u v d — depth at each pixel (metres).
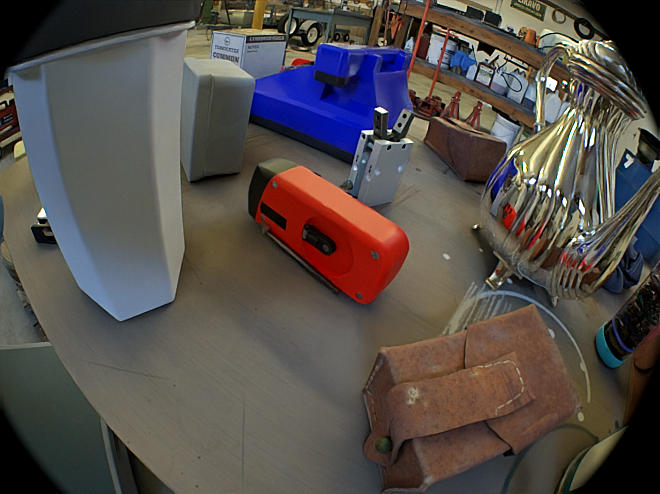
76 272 0.152
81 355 0.141
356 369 0.176
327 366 0.174
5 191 0.219
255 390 0.156
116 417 0.123
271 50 0.420
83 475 0.362
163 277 0.165
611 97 0.129
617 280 0.264
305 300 0.206
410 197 0.324
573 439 0.141
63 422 0.427
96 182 0.106
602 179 0.160
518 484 0.121
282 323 0.190
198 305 0.187
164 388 0.144
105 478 0.379
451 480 0.127
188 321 0.178
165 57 0.102
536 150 0.194
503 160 0.229
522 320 0.143
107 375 0.138
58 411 0.439
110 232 0.125
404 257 0.193
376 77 0.303
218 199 0.266
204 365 0.160
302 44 5.374
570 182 0.170
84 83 0.077
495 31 2.216
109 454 0.423
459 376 0.124
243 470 0.122
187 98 0.247
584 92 0.151
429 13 2.478
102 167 0.104
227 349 0.170
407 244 0.190
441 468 0.096
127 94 0.092
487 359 0.132
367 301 0.200
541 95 0.251
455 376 0.124
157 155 0.122
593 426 0.147
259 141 0.357
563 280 0.179
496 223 0.223
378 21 3.749
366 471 0.131
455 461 0.098
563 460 0.129
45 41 0.054
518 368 0.124
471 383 0.121
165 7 0.077
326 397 0.160
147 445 0.118
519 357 0.130
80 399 0.483
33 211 0.210
